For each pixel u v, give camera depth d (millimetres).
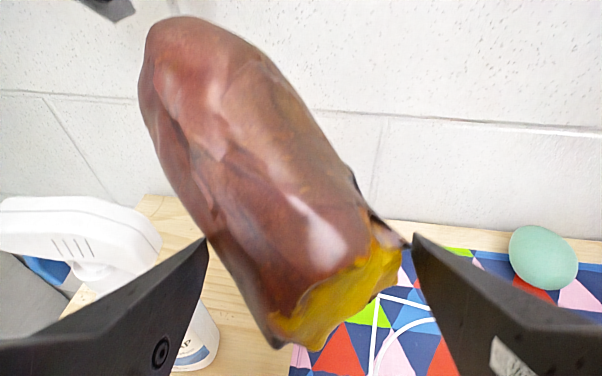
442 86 298
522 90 289
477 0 245
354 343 323
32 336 69
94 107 384
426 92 304
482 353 84
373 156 370
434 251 106
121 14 123
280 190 102
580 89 280
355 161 379
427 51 278
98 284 195
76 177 491
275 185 103
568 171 342
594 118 297
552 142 321
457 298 93
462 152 346
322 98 326
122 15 123
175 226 435
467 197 392
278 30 285
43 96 384
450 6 251
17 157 478
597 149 319
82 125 408
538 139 321
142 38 311
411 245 125
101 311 78
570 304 345
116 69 341
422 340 323
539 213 392
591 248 394
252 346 324
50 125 418
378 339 325
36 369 56
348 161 381
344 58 293
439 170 369
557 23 248
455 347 97
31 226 164
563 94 285
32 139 443
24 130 433
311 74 310
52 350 59
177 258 106
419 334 328
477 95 298
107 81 354
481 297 82
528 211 393
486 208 400
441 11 254
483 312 82
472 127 323
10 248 175
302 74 311
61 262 217
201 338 276
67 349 62
